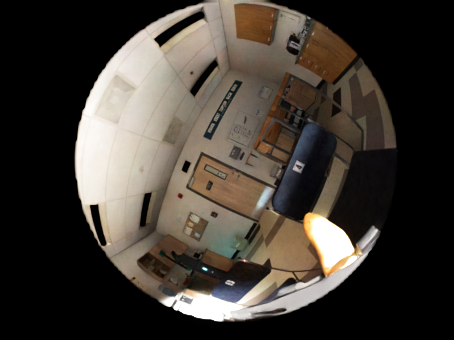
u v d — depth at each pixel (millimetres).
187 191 3344
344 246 69
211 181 3320
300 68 2248
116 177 1354
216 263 2653
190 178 3293
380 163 248
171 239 3046
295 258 1022
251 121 3359
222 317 560
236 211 3245
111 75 522
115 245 1148
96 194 846
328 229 98
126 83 895
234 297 465
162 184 3062
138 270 1210
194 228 3263
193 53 1705
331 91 1754
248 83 3447
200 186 3326
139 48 633
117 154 1278
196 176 3345
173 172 3392
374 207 214
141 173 2055
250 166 3308
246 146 3327
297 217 571
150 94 1462
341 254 63
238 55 2734
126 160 1530
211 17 1096
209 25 1310
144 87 1256
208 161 3353
